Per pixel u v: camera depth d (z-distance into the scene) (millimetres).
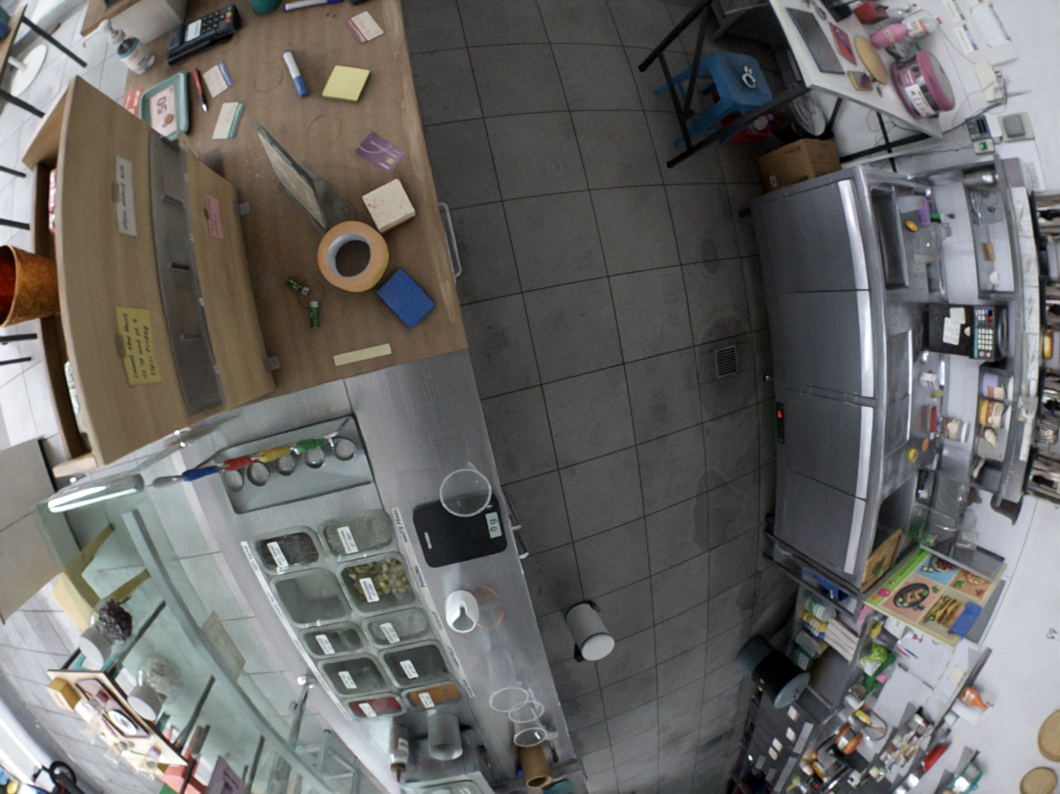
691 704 2413
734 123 1203
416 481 826
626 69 1575
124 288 291
